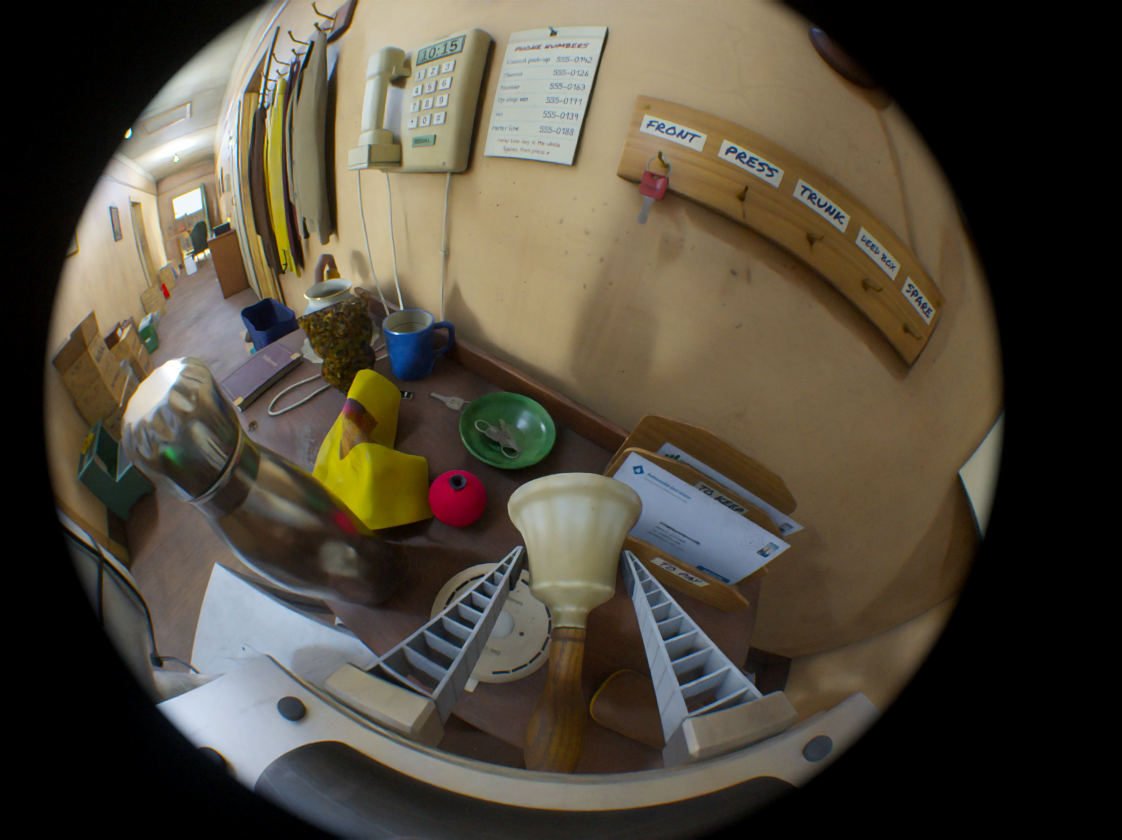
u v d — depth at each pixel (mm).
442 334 441
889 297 89
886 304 95
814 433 218
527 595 200
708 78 92
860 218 79
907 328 80
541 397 392
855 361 152
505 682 161
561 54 132
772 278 183
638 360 325
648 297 275
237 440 58
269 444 274
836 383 178
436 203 345
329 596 111
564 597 103
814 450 225
